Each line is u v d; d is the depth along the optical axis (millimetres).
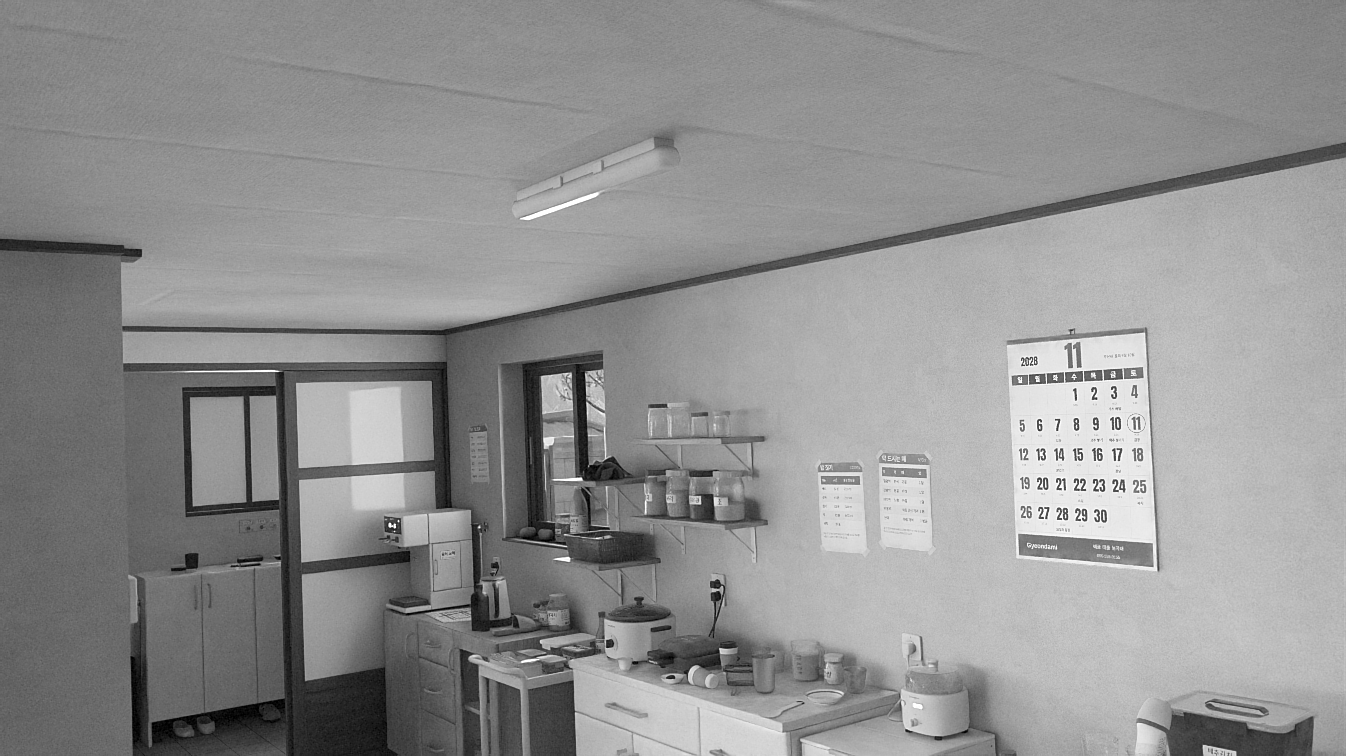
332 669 5735
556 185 2369
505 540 5606
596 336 4910
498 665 4586
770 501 3984
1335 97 2011
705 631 4302
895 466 3498
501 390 5681
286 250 3221
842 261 3676
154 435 6686
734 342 4136
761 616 4032
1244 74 1842
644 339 4610
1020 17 1526
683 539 4398
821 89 1829
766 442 3997
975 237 3237
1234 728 2214
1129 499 2848
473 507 5922
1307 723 2211
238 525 6945
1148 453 2804
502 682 4510
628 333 4705
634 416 4677
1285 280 2535
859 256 3613
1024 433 3103
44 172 2174
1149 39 1642
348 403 5856
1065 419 2997
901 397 3475
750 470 4061
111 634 3005
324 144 2049
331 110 1834
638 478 4493
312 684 5659
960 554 3297
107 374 3031
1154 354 2794
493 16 1441
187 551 6762
